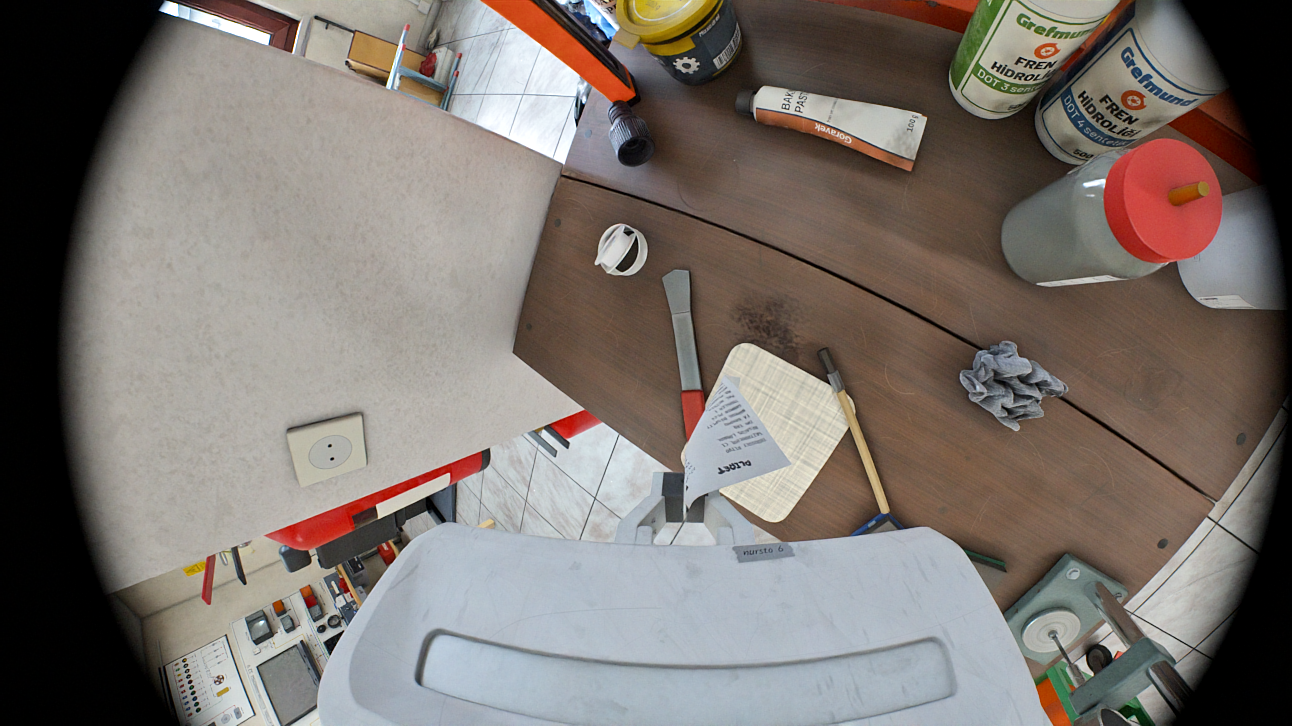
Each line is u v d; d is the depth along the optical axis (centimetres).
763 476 31.6
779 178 27.3
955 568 7.8
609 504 136.9
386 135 21.6
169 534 14.0
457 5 152.4
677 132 30.8
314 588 215.0
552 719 5.3
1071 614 17.1
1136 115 9.1
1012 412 20.1
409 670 5.5
